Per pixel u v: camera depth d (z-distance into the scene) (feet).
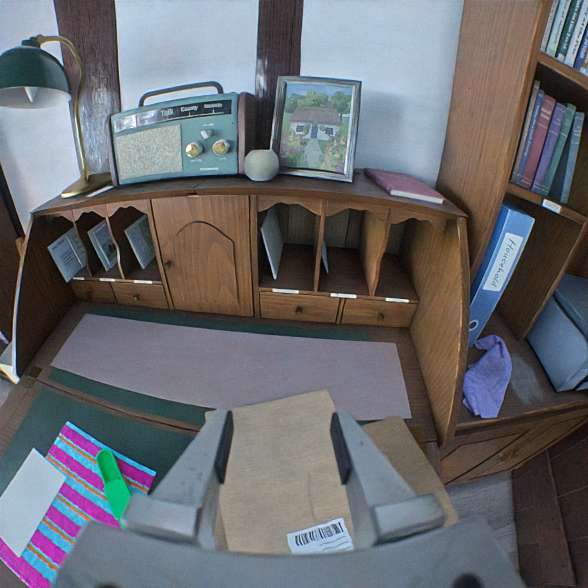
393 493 0.206
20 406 1.098
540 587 1.275
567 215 1.061
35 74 0.698
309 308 1.868
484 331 1.926
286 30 1.201
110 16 0.995
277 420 1.330
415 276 1.868
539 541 1.602
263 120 1.690
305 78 1.197
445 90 1.364
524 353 1.714
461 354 1.203
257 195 1.354
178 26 1.146
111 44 1.149
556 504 1.666
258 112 1.648
